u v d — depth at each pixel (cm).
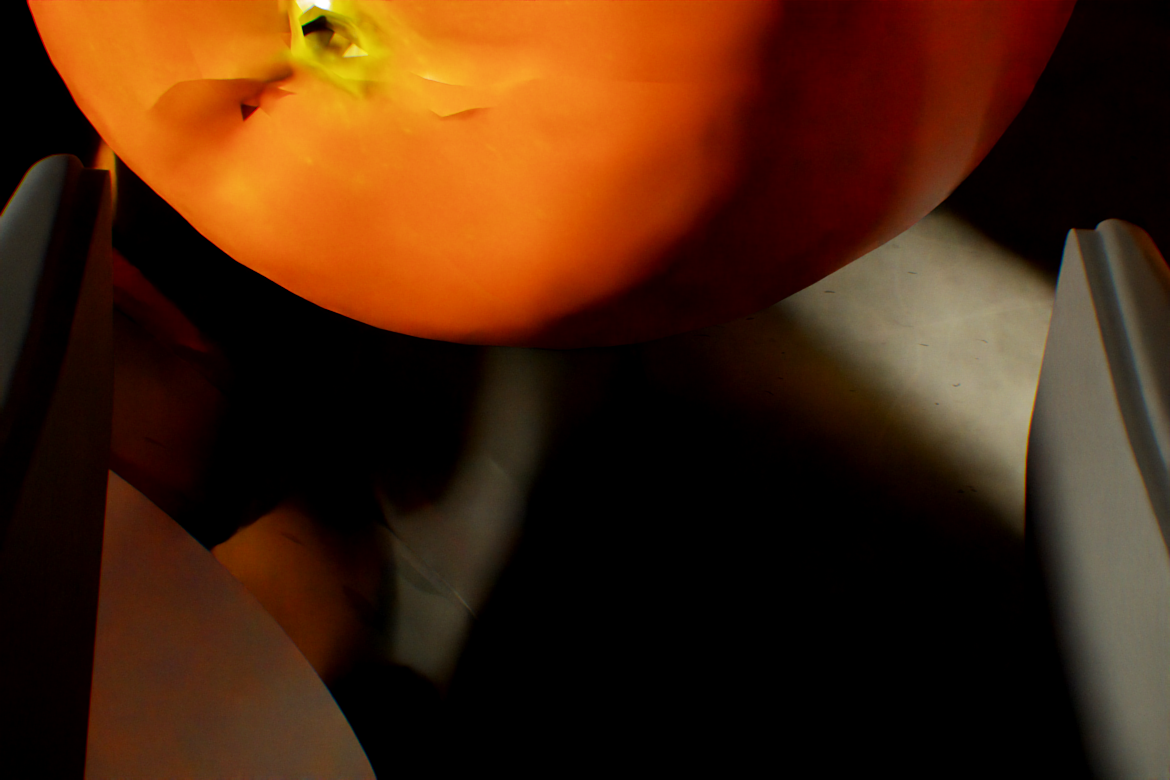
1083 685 11.4
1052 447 12.2
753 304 17.2
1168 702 10.3
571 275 16.1
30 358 10.7
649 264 15.9
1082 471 11.6
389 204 16.2
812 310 22.6
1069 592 11.7
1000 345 22.0
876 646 24.7
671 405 24.0
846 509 23.8
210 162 16.6
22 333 10.8
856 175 15.9
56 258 11.2
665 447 24.3
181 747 18.8
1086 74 20.2
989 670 24.3
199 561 19.4
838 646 24.9
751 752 26.3
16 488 10.2
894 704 25.1
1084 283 11.8
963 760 25.3
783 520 24.2
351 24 15.5
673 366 23.7
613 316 16.6
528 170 15.5
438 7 15.2
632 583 25.6
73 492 11.3
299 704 19.6
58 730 11.4
